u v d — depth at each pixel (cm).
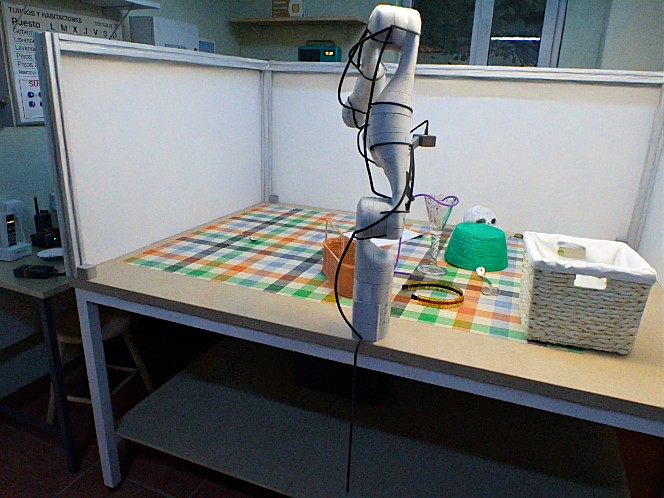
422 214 224.5
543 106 193.8
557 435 174.0
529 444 168.9
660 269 159.6
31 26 189.0
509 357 110.0
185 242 180.4
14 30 183.1
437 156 214.6
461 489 148.4
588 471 157.3
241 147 224.0
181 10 265.0
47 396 220.9
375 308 111.8
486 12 264.7
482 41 265.1
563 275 110.6
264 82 230.8
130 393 226.2
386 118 104.6
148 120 166.6
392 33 104.0
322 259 168.4
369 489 147.1
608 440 172.1
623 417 98.1
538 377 102.5
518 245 193.7
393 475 153.0
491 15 264.2
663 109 176.9
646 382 102.0
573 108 190.2
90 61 141.0
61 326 191.6
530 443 169.5
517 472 156.0
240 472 151.6
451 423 178.5
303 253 173.7
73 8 205.6
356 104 129.6
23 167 196.9
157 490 172.8
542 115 194.9
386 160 106.4
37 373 217.9
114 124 153.0
